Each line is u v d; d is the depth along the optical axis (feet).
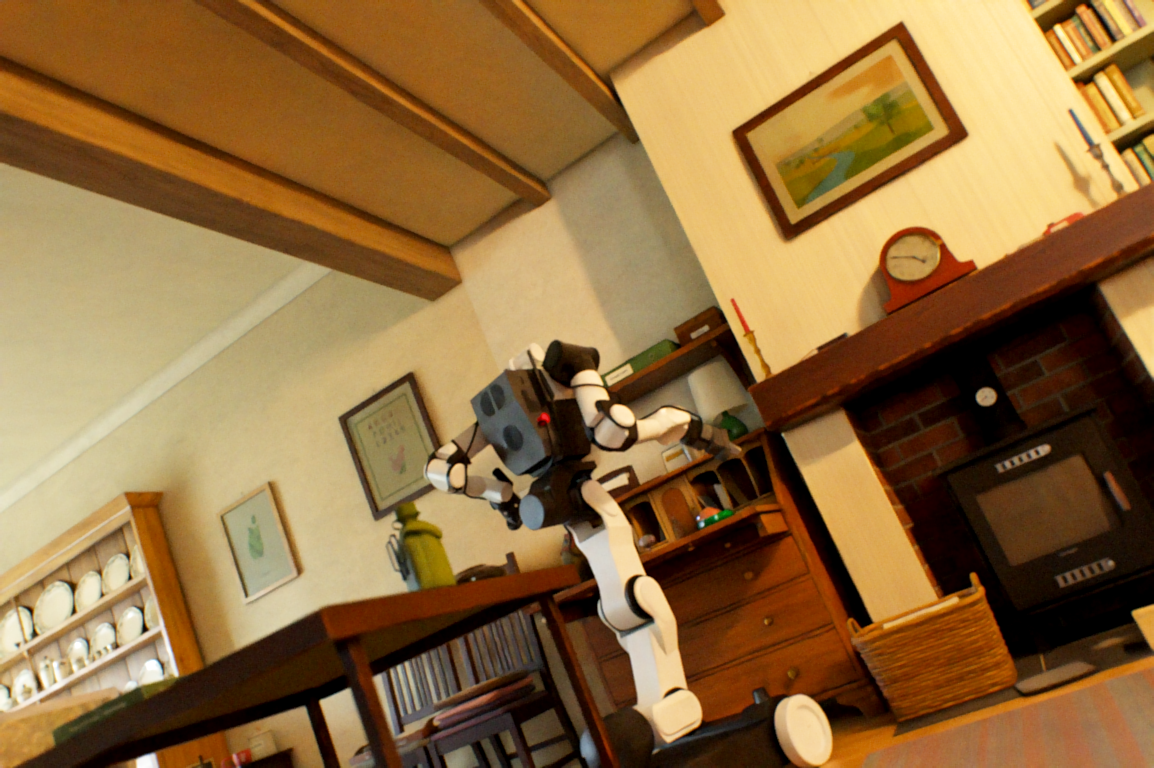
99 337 15.205
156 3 8.046
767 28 10.652
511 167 12.501
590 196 13.218
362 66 9.652
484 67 10.581
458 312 14.255
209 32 8.571
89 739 4.656
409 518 5.695
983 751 6.502
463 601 4.912
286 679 5.785
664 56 11.259
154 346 16.190
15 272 12.757
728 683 10.307
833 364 9.612
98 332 15.048
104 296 14.144
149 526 16.936
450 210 13.308
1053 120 9.220
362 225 12.218
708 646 10.430
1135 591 9.827
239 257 14.573
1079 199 9.091
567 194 13.399
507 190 13.396
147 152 9.047
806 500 11.277
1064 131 9.171
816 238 10.312
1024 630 10.318
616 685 10.957
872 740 8.423
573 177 13.360
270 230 10.873
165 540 17.103
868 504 9.962
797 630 9.959
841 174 10.167
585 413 8.404
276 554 15.876
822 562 10.404
